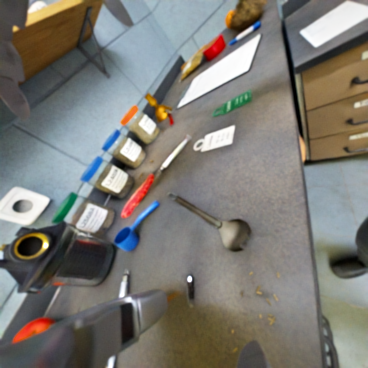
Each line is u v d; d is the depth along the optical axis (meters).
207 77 0.547
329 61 0.475
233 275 0.153
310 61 0.473
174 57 1.000
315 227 0.781
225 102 0.362
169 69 0.936
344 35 0.427
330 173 0.864
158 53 0.881
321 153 0.810
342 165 0.845
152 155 0.491
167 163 0.372
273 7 0.510
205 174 0.268
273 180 0.180
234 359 0.119
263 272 0.138
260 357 0.056
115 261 0.306
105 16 0.640
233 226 0.181
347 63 0.466
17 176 0.392
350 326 0.552
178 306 0.172
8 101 0.126
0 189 0.366
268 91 0.276
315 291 0.111
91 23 0.464
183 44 0.979
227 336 0.130
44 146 0.442
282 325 0.112
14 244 0.187
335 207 0.769
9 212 0.345
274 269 0.134
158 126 0.630
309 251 0.125
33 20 0.303
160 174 0.381
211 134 0.323
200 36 0.916
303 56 0.498
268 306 0.123
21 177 0.397
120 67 0.673
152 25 0.867
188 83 0.696
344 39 0.419
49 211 0.435
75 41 0.499
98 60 0.597
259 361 0.054
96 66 0.582
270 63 0.324
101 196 0.537
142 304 0.100
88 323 0.068
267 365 0.052
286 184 0.167
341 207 0.754
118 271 0.282
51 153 0.453
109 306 0.090
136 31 0.768
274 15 0.463
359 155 0.816
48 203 0.435
